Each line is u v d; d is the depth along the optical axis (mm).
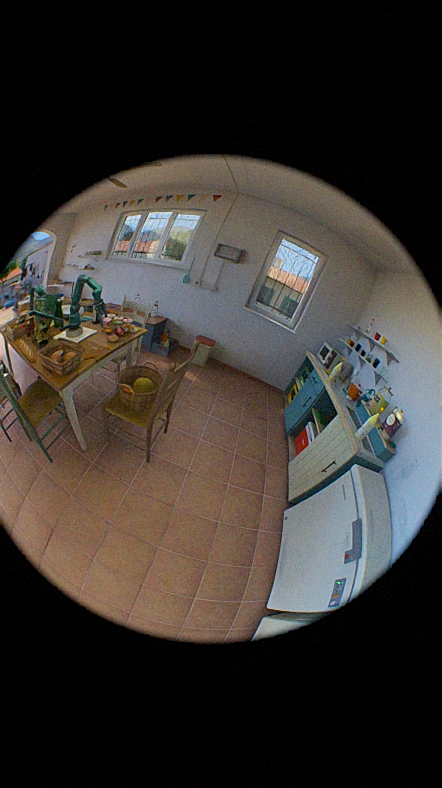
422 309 451
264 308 2296
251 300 2244
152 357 2463
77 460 1061
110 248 1971
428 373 520
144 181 665
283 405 2675
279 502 1395
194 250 1887
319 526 790
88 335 1012
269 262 1834
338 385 1671
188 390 2181
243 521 1180
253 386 2778
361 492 628
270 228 1441
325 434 1310
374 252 787
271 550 996
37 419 719
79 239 1665
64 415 1011
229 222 1509
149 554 774
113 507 941
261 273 1984
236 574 789
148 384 1144
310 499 1056
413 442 612
